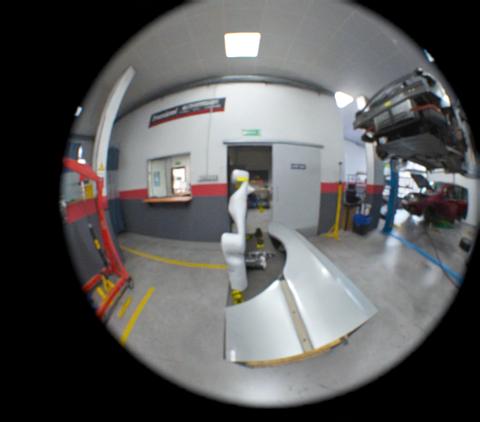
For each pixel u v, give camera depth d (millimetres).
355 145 6500
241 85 2026
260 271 689
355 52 768
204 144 2127
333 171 2691
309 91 2298
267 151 5664
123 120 1327
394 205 2154
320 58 1274
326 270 500
